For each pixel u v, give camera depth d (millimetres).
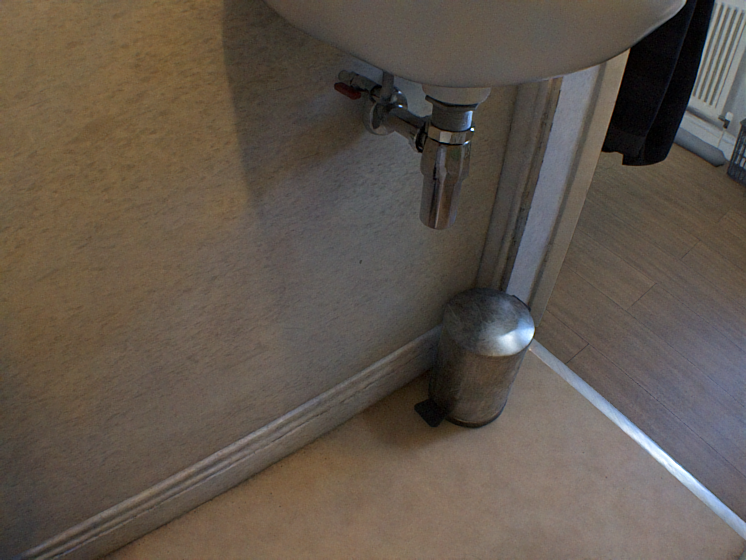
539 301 1190
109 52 381
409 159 720
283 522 868
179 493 814
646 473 954
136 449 700
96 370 572
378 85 521
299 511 886
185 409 723
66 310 499
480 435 1025
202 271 599
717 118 2011
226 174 543
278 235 647
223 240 594
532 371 1152
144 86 423
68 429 589
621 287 1378
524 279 1063
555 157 845
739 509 872
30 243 429
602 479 948
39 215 421
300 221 657
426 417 1012
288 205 628
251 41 466
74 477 643
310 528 863
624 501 909
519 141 828
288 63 508
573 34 297
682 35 837
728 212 1735
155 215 513
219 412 780
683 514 877
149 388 650
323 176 636
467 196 869
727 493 903
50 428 566
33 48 333
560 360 1178
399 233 808
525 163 841
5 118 349
